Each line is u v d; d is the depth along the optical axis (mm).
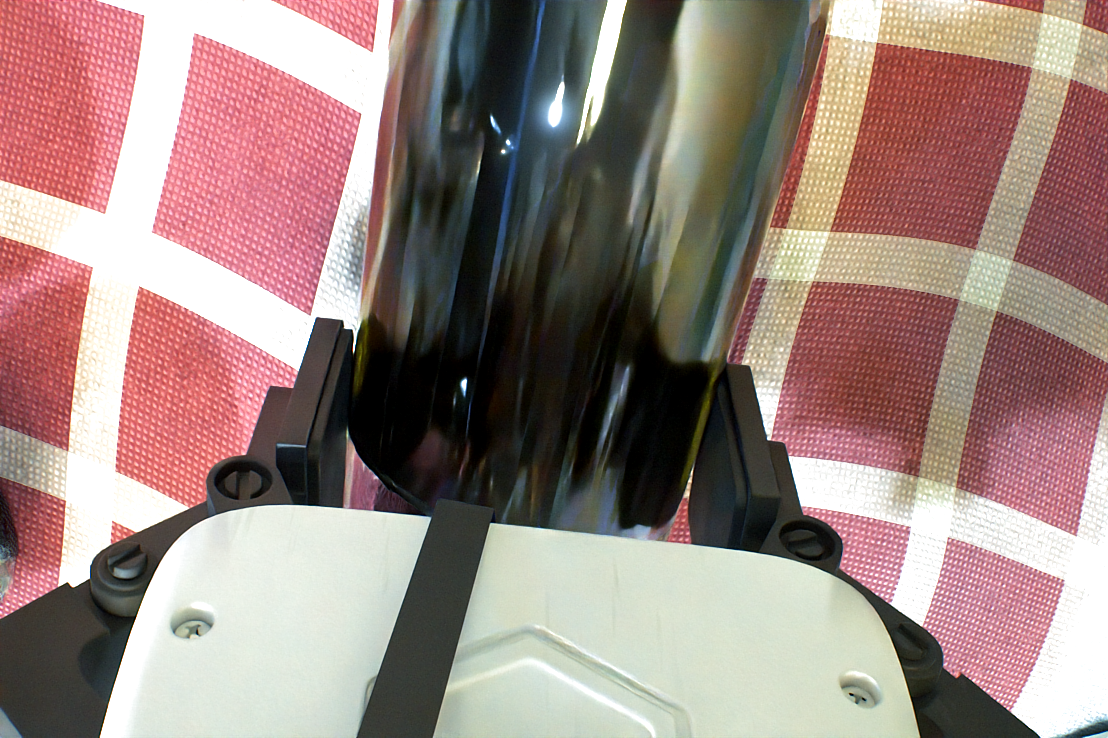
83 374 256
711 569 156
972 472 288
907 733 138
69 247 247
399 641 134
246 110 242
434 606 140
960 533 292
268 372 260
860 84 254
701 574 154
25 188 242
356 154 248
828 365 275
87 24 233
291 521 154
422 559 148
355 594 144
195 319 255
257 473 188
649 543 158
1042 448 288
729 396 216
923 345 276
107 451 261
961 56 254
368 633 139
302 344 259
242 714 127
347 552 150
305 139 245
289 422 192
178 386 259
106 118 239
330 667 134
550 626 143
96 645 164
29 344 252
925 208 265
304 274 254
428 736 122
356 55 241
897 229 266
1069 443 289
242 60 239
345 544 151
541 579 150
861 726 137
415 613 139
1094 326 279
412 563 149
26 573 267
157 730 125
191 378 259
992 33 253
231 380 260
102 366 256
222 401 261
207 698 129
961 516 291
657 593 150
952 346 277
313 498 194
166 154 243
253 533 151
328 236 252
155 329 255
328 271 255
